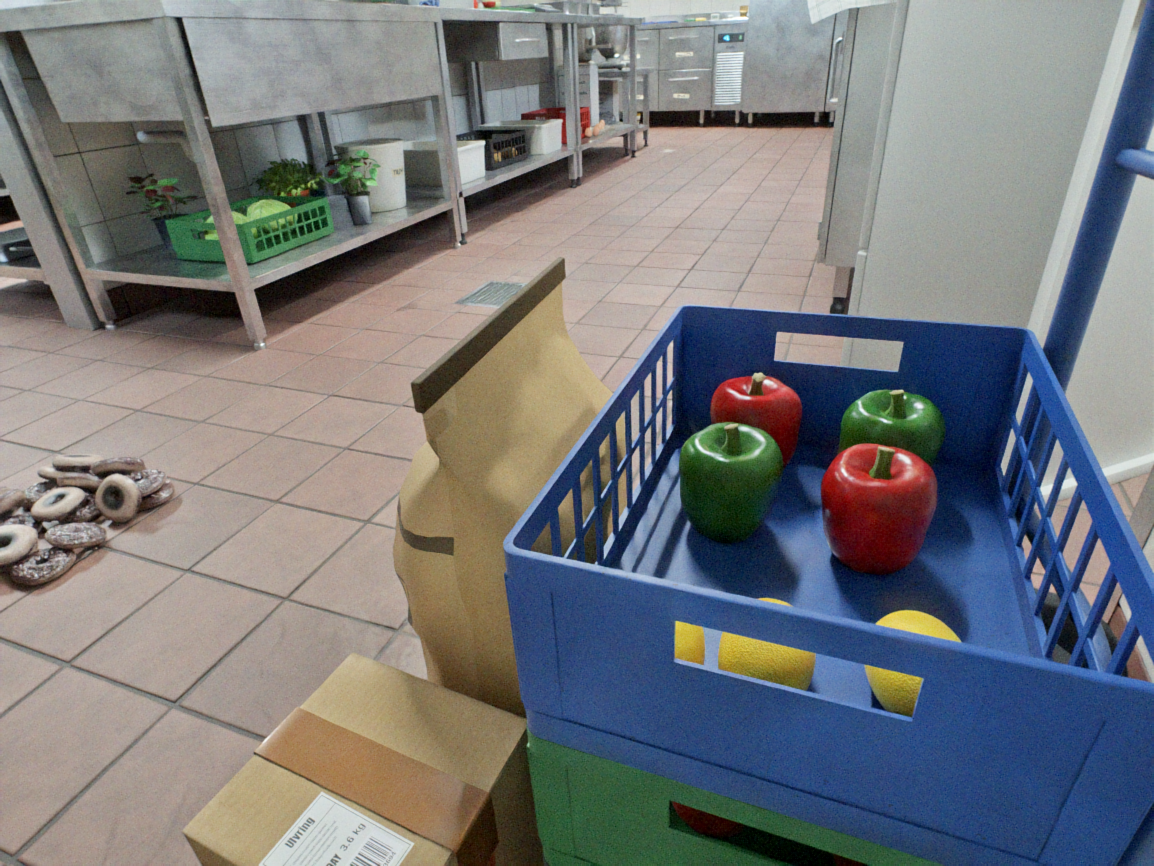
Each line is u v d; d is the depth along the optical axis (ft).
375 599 3.415
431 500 1.881
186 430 5.120
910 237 3.613
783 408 1.949
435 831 1.646
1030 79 2.853
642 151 17.184
